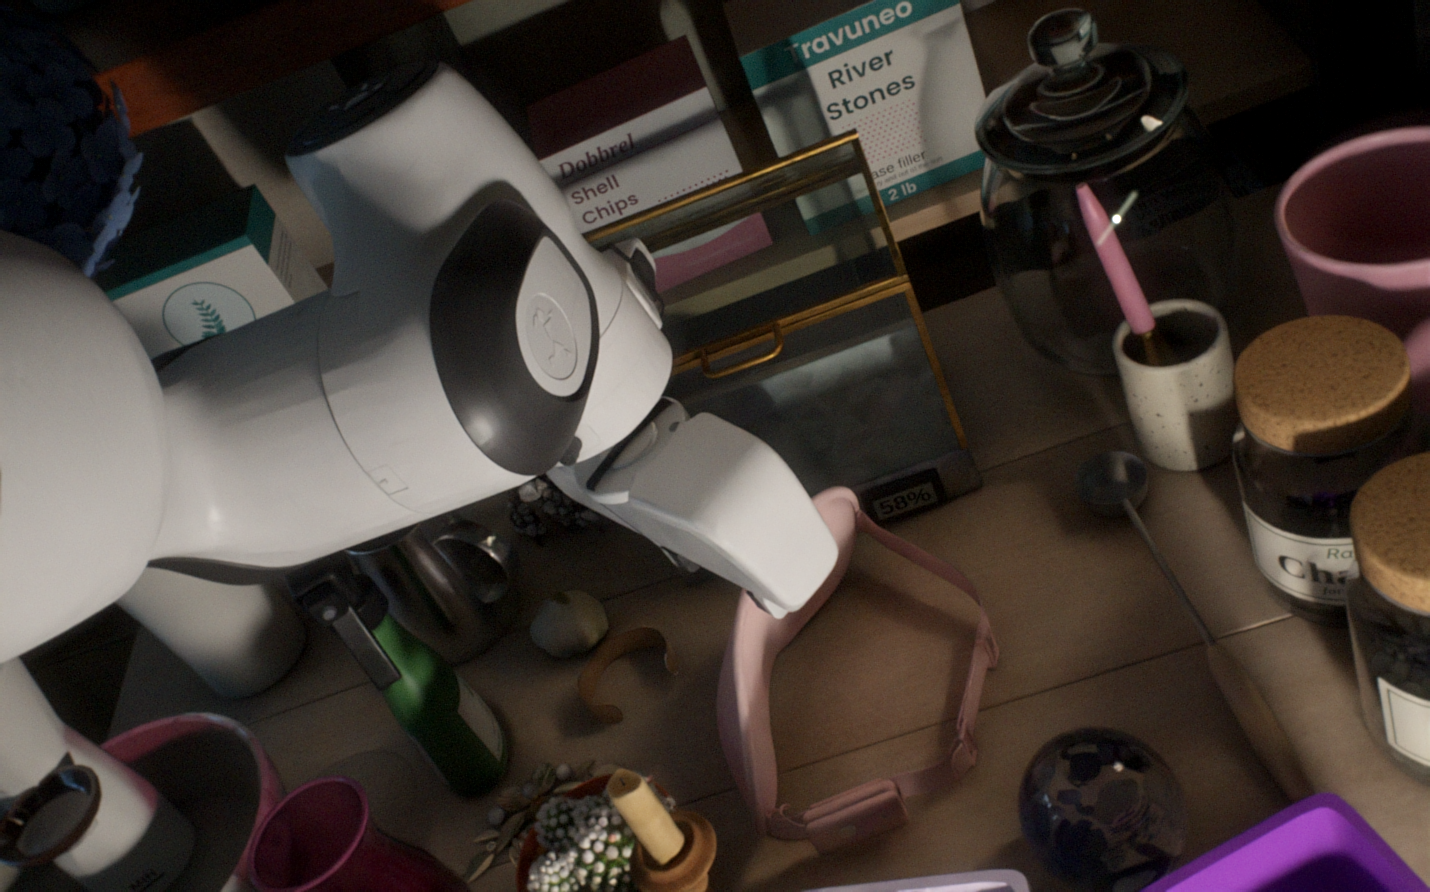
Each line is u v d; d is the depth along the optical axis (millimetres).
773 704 863
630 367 643
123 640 1295
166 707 1060
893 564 906
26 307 323
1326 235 820
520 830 865
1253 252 990
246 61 931
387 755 947
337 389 524
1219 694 765
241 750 899
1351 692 741
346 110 568
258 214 1094
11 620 322
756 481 643
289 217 1309
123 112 839
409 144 553
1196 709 764
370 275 533
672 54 1075
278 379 536
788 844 793
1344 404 679
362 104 562
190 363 559
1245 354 723
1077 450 919
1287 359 710
